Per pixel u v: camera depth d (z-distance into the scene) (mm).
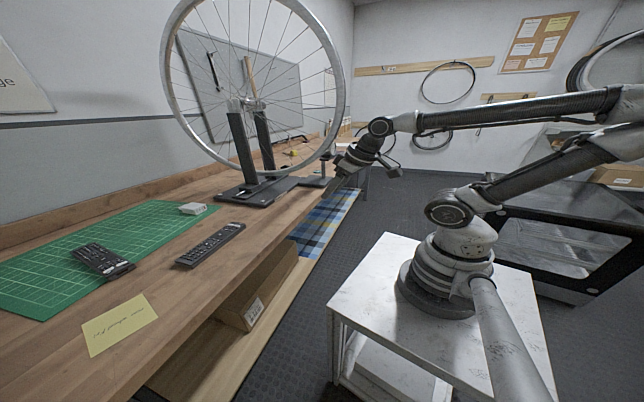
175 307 353
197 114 934
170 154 862
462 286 331
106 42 624
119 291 387
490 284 263
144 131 760
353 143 433
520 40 2168
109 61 638
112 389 251
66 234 574
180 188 884
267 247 507
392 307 465
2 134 495
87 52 593
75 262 462
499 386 115
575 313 1091
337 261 1502
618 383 820
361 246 1654
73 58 572
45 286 400
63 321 334
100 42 613
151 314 341
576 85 2101
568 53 2120
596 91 223
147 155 785
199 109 938
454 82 2558
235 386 712
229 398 683
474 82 2434
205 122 979
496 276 538
